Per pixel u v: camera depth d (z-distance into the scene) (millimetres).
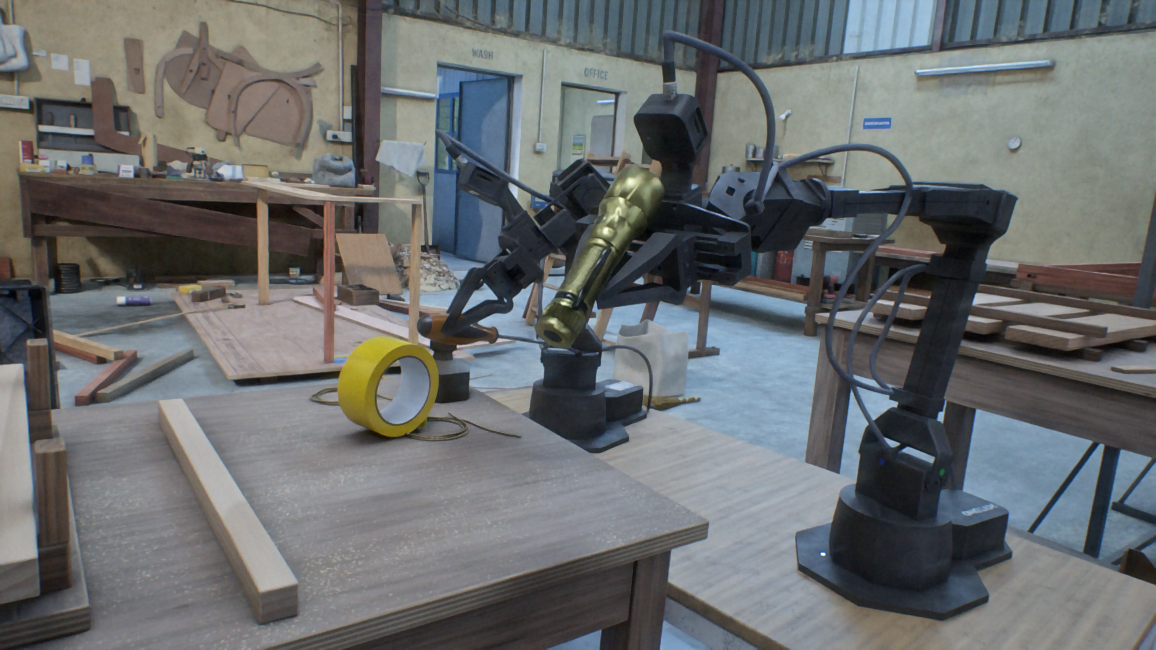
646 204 563
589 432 1257
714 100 9600
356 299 5361
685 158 594
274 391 1004
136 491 687
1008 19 6844
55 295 5347
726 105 9454
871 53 7935
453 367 1023
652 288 557
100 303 5179
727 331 5715
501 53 7977
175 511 657
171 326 4641
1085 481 3033
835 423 1741
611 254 544
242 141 6671
